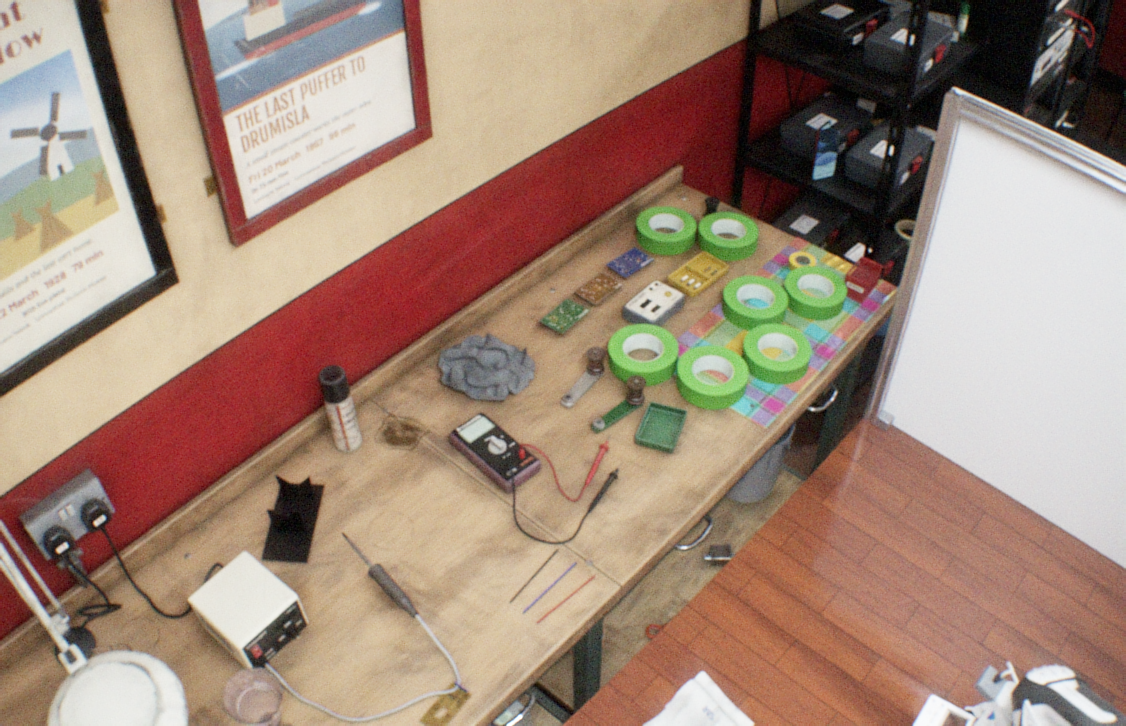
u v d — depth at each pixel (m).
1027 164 1.390
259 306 1.551
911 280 1.656
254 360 1.599
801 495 1.793
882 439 1.887
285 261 1.549
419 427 1.807
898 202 2.388
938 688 1.479
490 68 1.696
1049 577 1.621
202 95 1.246
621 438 1.777
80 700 0.995
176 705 1.014
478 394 1.855
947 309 1.664
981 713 1.286
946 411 1.787
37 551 1.395
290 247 1.543
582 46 1.860
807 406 1.870
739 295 2.027
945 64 2.257
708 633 1.586
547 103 1.867
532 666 1.442
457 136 1.720
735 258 2.144
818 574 1.662
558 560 1.586
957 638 1.546
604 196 2.180
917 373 1.796
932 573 1.648
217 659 1.446
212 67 1.236
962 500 1.765
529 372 1.880
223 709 1.381
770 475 2.431
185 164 1.305
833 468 1.838
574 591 1.537
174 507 1.603
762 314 1.956
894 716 1.449
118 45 1.126
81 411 1.355
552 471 1.724
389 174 1.637
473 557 1.593
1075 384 1.525
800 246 2.184
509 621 1.502
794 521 1.750
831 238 2.787
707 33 2.177
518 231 1.999
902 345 1.786
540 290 2.086
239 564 1.473
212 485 1.645
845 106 2.611
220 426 1.606
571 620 1.501
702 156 2.435
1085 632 1.527
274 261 1.530
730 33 2.254
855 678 1.506
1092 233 1.360
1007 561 1.655
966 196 1.510
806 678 1.513
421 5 1.497
